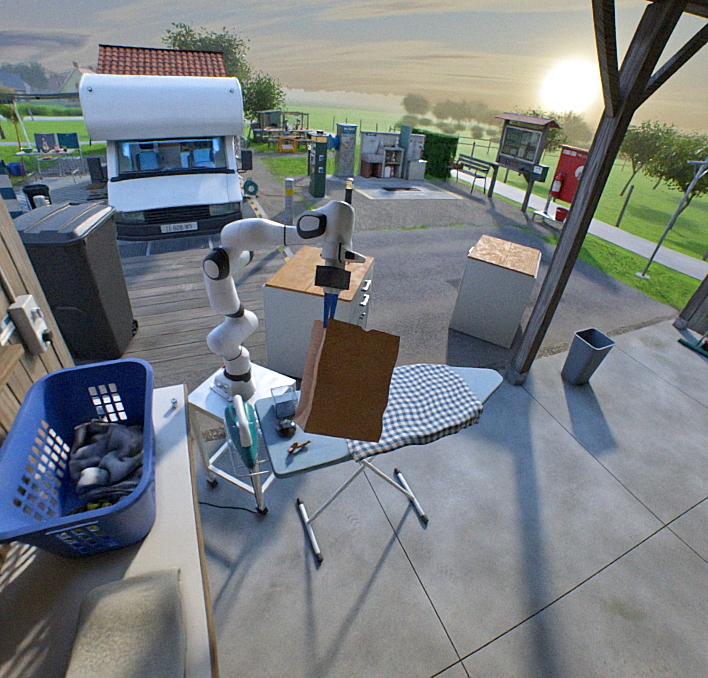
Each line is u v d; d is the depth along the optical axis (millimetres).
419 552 1785
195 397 1629
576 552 1786
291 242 1241
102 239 2429
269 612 1503
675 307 4519
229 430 1288
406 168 9585
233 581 1601
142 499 832
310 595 1580
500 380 1639
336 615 1514
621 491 2111
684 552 1799
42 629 737
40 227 2135
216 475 2087
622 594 1615
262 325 3440
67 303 2432
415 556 1766
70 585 810
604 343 2896
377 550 1786
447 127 39418
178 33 26886
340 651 1395
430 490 2105
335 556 1748
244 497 1987
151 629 713
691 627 1523
